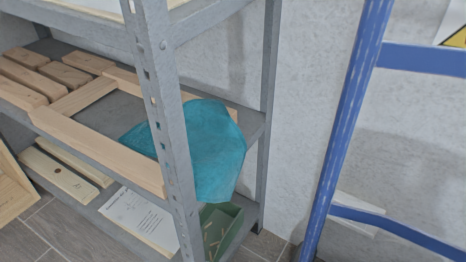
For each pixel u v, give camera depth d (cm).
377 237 79.6
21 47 104.6
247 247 102.8
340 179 75.4
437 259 72.6
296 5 57.2
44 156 115.7
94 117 77.1
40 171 110.1
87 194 101.5
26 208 117.0
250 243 103.9
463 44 46.1
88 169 108.7
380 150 64.6
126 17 33.2
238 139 68.5
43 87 81.0
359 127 64.3
